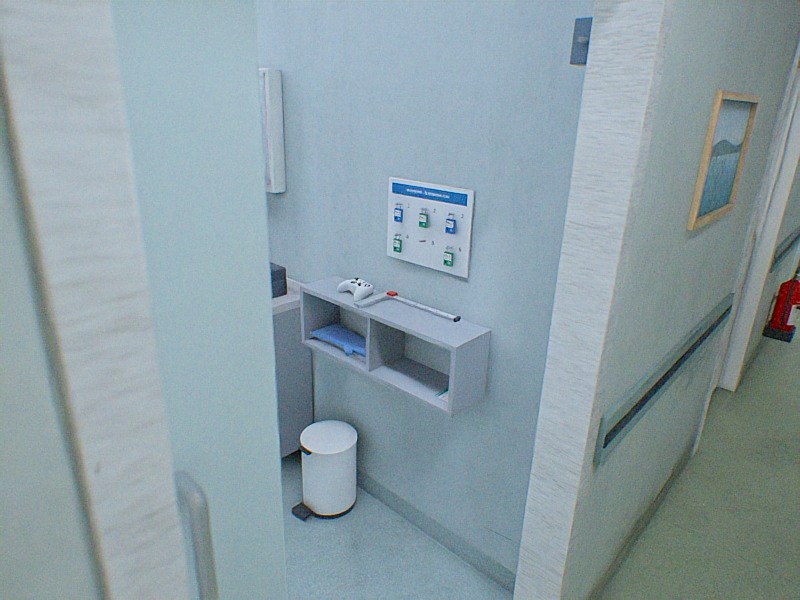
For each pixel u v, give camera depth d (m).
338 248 2.265
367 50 1.902
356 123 2.023
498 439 1.900
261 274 0.690
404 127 1.867
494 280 1.755
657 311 1.629
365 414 2.402
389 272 2.086
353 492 2.404
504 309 1.754
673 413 2.228
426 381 1.944
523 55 1.511
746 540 2.316
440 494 2.179
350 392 2.442
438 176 1.815
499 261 1.725
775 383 3.678
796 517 2.457
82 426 0.409
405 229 1.956
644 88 1.100
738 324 3.440
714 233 1.949
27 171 0.343
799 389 3.608
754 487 2.646
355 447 2.349
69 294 0.379
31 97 0.335
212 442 0.699
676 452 2.525
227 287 0.657
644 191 1.267
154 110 0.542
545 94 1.493
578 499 1.460
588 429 1.373
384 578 2.074
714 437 3.044
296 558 2.151
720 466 2.795
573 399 1.381
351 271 2.241
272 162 2.329
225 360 0.682
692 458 2.853
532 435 1.794
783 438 3.055
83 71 0.352
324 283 2.210
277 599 0.874
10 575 0.409
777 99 2.201
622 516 1.990
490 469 1.959
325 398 2.593
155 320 0.599
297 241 2.455
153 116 0.543
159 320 0.603
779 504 2.536
